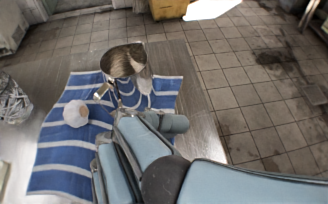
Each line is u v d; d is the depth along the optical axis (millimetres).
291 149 1079
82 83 393
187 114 339
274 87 1372
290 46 1657
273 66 1504
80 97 372
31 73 425
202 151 298
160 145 55
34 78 414
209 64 1540
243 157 1077
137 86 272
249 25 1865
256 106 1281
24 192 265
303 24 1701
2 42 1582
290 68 1485
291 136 1130
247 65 1519
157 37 1782
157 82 384
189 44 1701
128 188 61
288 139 1120
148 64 273
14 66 446
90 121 338
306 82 1388
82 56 448
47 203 257
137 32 1847
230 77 1448
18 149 310
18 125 340
